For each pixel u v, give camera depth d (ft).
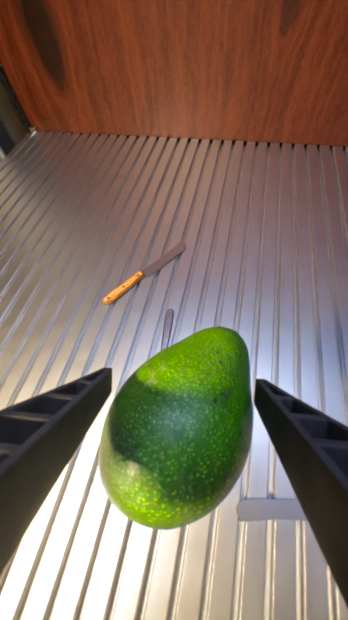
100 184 2.297
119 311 1.561
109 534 1.024
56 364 1.414
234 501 1.050
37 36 2.122
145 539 1.009
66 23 2.008
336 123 2.152
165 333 1.443
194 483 0.249
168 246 1.809
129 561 0.979
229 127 2.373
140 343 1.443
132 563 0.975
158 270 1.753
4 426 0.208
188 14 1.811
